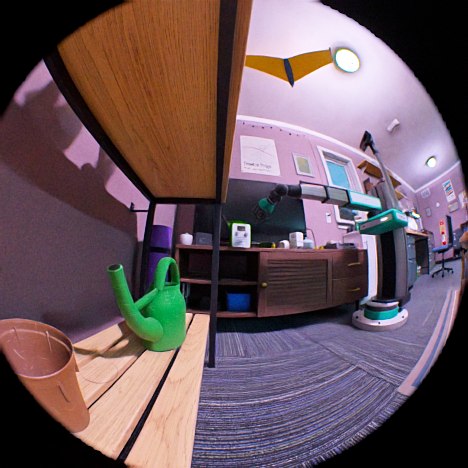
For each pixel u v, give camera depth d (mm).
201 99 202
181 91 182
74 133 213
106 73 101
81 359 116
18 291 82
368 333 463
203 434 126
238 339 748
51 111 101
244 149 1613
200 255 1330
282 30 400
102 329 359
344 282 863
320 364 384
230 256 1337
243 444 90
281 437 92
